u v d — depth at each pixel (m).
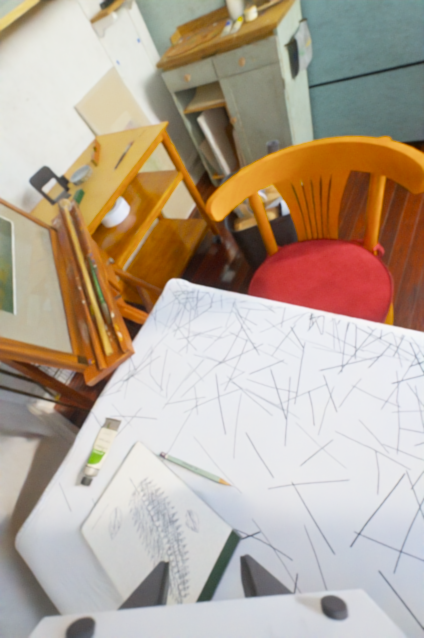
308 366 0.431
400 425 0.351
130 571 0.374
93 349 0.572
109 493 0.438
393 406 0.364
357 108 1.538
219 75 1.404
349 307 0.734
